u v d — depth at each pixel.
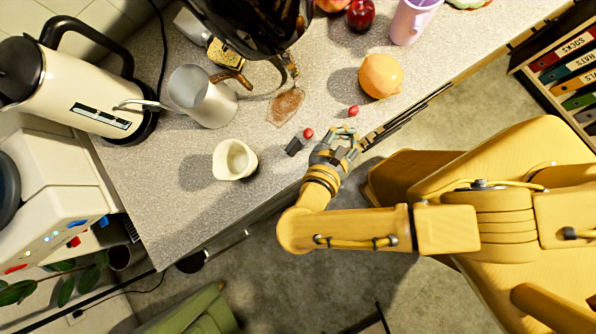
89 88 0.419
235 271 1.438
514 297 0.374
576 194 0.199
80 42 0.542
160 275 1.525
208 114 0.464
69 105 0.403
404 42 0.457
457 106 1.272
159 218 0.544
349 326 1.303
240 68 0.515
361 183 1.337
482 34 0.446
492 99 1.244
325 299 1.334
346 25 0.493
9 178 0.481
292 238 0.282
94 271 1.283
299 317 1.354
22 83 0.350
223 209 0.518
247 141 0.517
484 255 0.204
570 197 0.199
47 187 0.487
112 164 0.576
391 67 0.405
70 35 0.519
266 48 0.333
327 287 1.336
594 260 0.362
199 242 0.523
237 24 0.289
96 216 0.558
